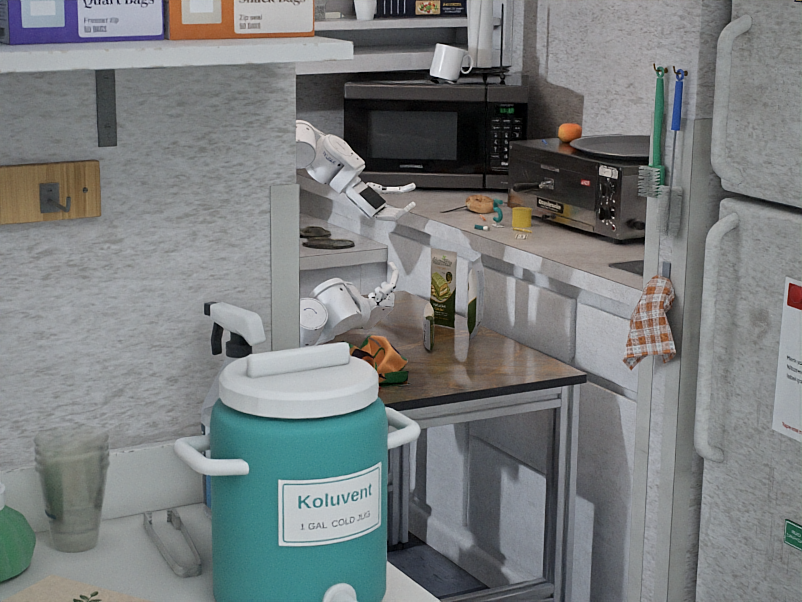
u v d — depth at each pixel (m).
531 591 3.386
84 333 1.933
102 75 1.869
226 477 1.663
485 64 4.459
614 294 3.297
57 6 1.715
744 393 2.762
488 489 3.872
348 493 1.650
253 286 2.035
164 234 1.957
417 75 4.550
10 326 1.884
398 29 4.839
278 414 1.624
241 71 1.961
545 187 3.842
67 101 1.859
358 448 1.648
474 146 4.313
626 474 3.347
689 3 2.743
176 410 2.019
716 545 2.877
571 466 3.362
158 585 1.791
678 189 2.808
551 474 3.380
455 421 3.193
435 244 4.014
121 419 1.983
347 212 4.445
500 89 4.265
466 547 4.014
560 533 3.389
